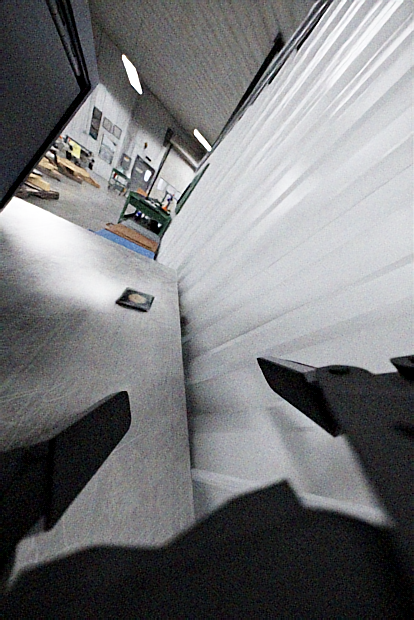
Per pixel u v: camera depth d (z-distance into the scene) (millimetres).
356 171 140
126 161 7012
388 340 81
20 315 119
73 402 98
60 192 2424
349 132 172
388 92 153
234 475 92
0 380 87
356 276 106
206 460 110
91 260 230
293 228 176
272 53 2314
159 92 5332
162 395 134
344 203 139
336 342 97
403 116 118
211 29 2686
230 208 351
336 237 125
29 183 1766
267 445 86
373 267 100
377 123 129
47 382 98
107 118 5791
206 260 352
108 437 52
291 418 88
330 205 150
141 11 3221
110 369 126
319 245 133
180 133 6612
